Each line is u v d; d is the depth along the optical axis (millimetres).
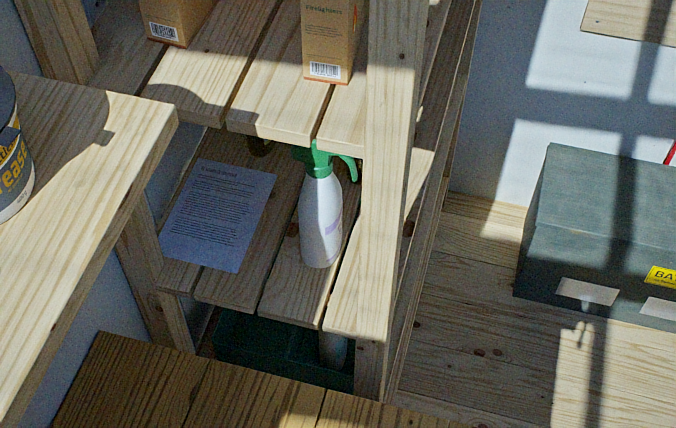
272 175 1157
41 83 588
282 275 1055
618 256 1820
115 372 971
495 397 1904
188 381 964
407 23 588
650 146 1944
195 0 779
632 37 1689
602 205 1815
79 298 493
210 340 1420
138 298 1092
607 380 1930
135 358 982
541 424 1863
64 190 527
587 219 1791
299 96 751
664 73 1763
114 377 967
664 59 1734
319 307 1026
